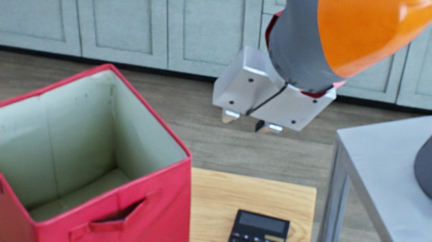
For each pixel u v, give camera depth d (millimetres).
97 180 1541
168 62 2843
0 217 1321
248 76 897
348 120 2854
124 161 1517
